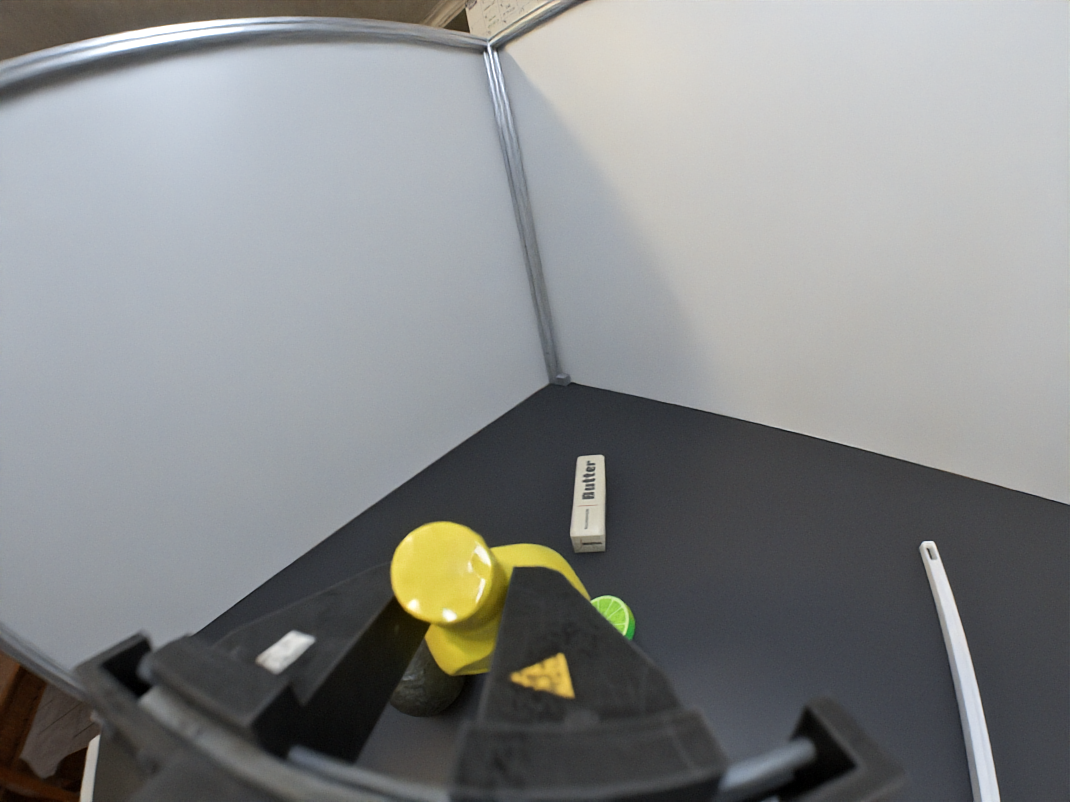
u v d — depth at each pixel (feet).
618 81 1.018
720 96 0.830
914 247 0.642
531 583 0.302
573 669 0.174
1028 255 0.309
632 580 0.937
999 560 0.401
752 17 0.544
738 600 0.776
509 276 1.787
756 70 0.680
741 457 1.288
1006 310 0.439
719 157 0.988
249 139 0.656
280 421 1.054
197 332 0.735
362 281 1.209
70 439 0.366
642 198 1.297
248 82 0.542
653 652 0.715
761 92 0.726
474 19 1.370
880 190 0.641
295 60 0.624
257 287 0.882
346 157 0.976
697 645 0.698
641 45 0.854
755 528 0.975
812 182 0.807
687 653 0.686
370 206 1.133
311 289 1.052
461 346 1.662
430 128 1.193
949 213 0.487
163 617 0.606
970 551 0.497
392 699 0.516
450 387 1.663
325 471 1.233
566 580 0.305
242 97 0.556
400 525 1.298
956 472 0.752
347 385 1.260
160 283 0.581
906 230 0.638
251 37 0.441
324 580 1.045
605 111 1.144
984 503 0.581
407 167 1.190
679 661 0.672
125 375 0.532
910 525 0.710
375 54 0.841
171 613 0.640
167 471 0.688
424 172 1.258
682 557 0.965
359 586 0.272
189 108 0.428
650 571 0.950
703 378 1.551
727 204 1.079
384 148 1.079
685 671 0.643
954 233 0.503
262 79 0.575
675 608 0.817
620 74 0.991
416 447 1.575
